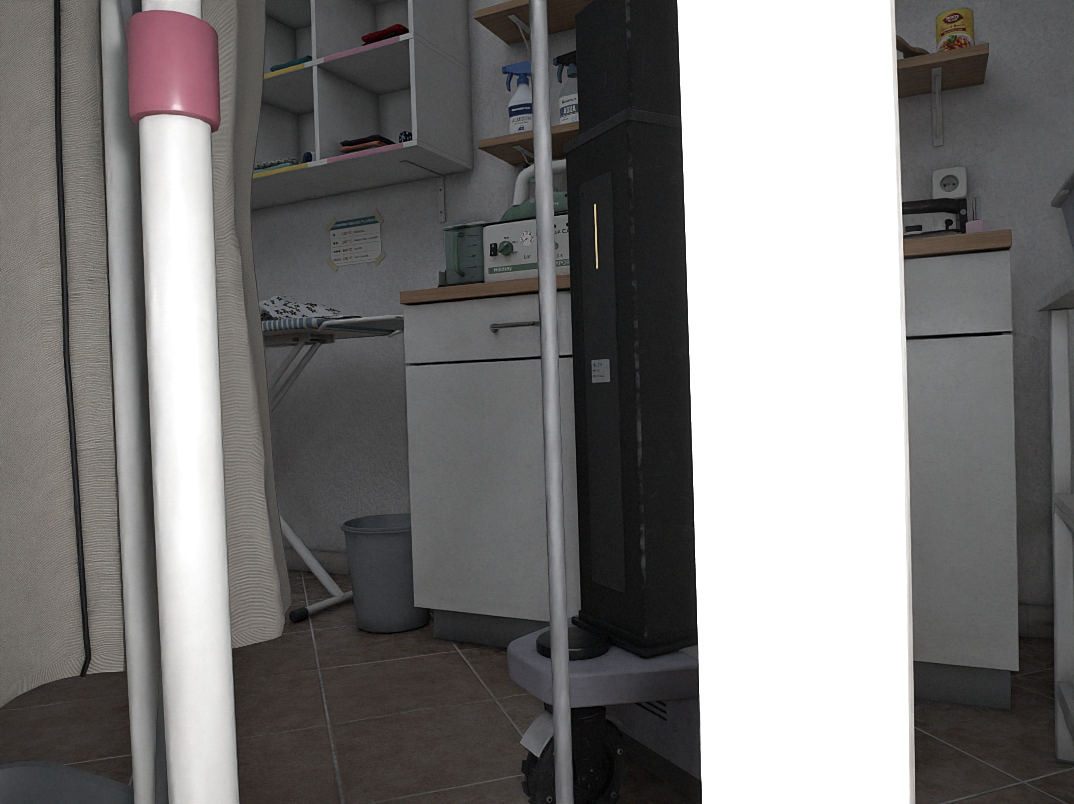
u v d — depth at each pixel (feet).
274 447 9.313
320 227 8.904
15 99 1.853
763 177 0.440
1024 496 5.949
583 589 3.900
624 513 3.562
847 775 0.429
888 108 0.414
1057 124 5.778
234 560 2.377
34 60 1.871
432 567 6.184
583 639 3.561
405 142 7.169
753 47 0.440
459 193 8.081
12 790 2.881
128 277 1.807
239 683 5.554
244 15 2.466
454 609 6.105
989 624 4.492
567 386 5.624
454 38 7.721
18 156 1.860
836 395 0.426
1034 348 5.891
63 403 1.926
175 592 1.114
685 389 3.566
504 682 5.421
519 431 5.806
